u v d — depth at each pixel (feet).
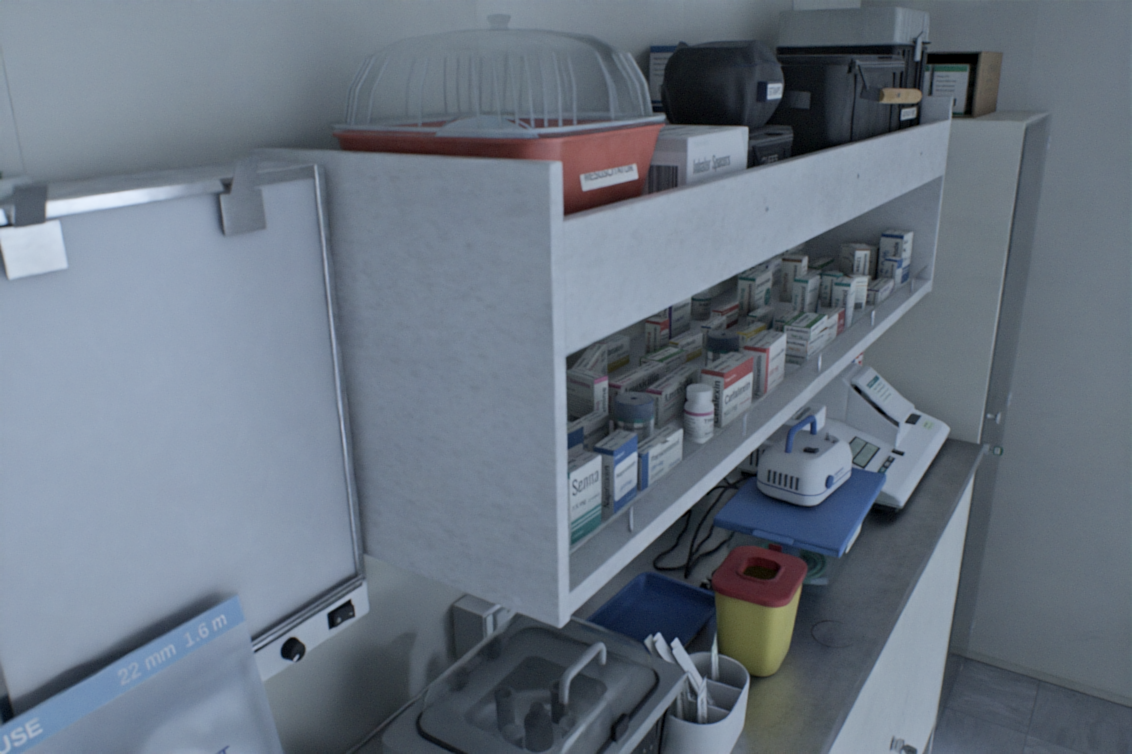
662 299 3.076
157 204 2.380
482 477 2.866
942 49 7.987
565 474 2.729
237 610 2.729
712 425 4.015
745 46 4.170
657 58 5.056
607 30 4.771
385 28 3.462
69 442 2.287
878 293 6.152
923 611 6.181
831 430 6.532
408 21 3.557
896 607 4.993
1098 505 8.352
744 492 5.516
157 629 2.604
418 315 2.817
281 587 2.985
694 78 4.180
